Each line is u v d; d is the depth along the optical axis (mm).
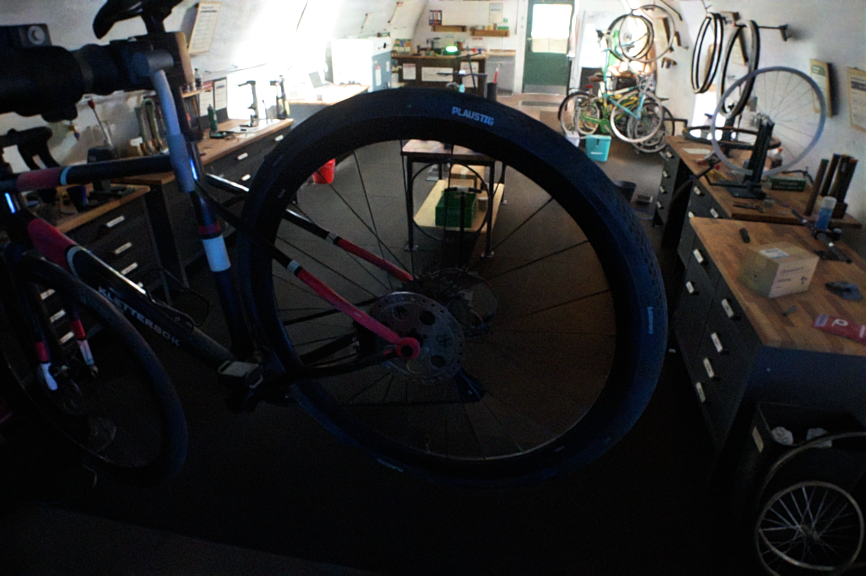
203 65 4610
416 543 1997
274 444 2447
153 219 3496
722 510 2122
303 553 1953
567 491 2216
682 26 6205
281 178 783
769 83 3904
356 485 2242
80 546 1944
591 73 8358
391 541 2004
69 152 3452
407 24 11004
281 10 5506
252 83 4783
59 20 2927
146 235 3276
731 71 4777
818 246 2447
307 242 4524
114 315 1096
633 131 7713
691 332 2674
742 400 1974
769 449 1800
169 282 3727
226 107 4980
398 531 2044
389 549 1973
